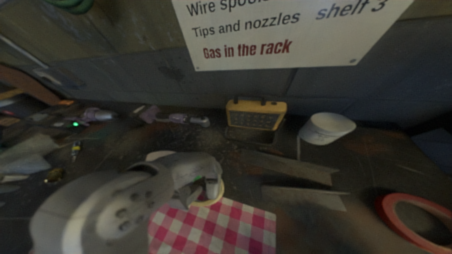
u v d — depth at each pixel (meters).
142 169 0.130
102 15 0.326
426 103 0.301
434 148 0.420
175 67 0.414
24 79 0.778
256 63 0.323
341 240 0.207
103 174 0.087
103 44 0.412
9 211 0.331
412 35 0.211
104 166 0.400
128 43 0.381
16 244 0.271
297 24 0.235
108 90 0.699
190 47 0.333
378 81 0.287
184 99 0.567
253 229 0.233
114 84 0.619
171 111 0.596
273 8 0.225
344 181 0.271
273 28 0.250
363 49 0.241
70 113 0.747
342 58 0.263
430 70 0.245
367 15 0.202
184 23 0.286
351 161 0.301
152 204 0.086
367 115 0.377
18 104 1.017
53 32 0.425
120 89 0.647
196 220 0.256
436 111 0.311
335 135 0.293
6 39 0.511
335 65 0.278
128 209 0.072
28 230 0.289
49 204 0.068
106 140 0.500
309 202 0.250
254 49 0.294
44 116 0.654
